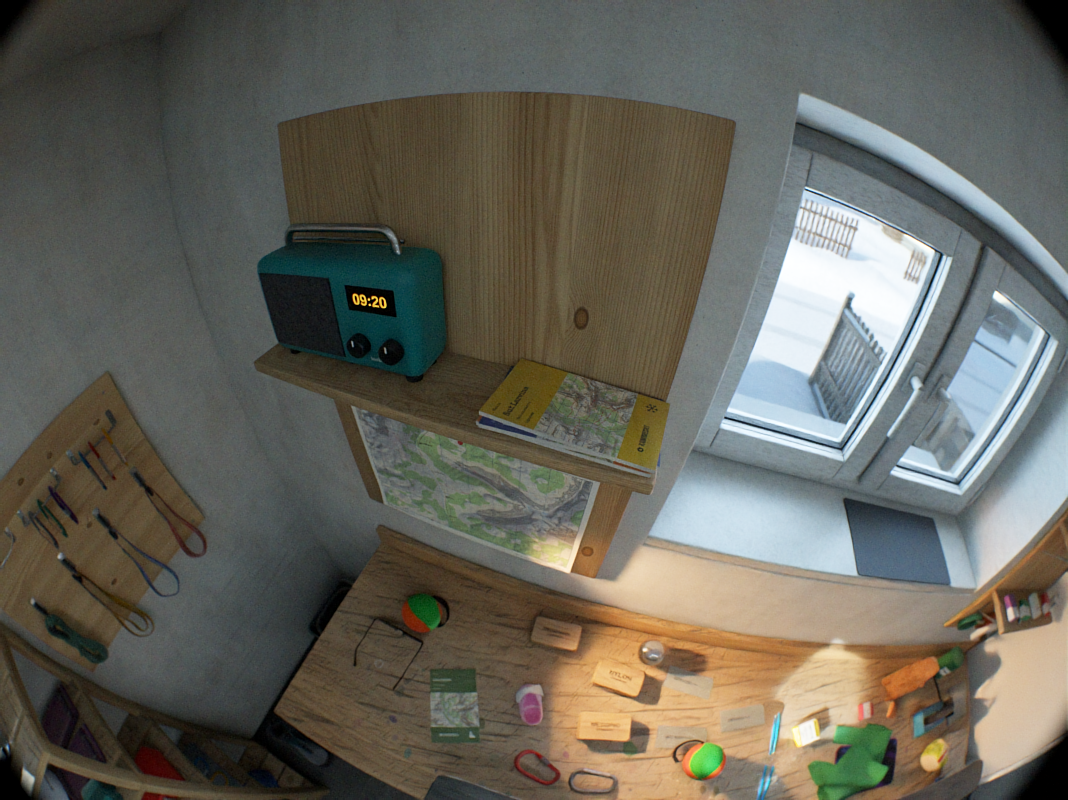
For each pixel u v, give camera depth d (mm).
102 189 381
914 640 621
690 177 309
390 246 398
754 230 327
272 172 461
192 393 775
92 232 397
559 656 830
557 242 395
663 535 666
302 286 414
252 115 405
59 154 239
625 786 559
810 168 419
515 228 400
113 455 545
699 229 336
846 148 384
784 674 732
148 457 647
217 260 625
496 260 431
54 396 386
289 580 1260
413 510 856
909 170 326
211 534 883
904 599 540
